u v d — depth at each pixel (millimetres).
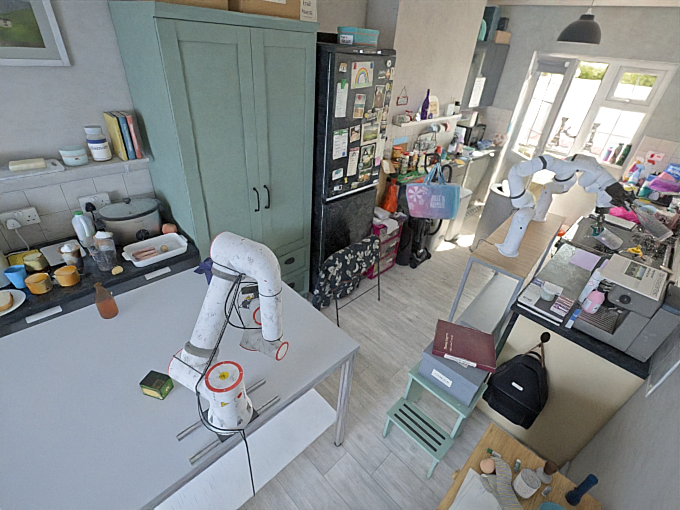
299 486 1775
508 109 4585
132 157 1881
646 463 1046
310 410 1895
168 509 1458
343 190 2536
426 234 3522
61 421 1126
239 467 1620
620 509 1035
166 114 1630
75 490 967
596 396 1654
